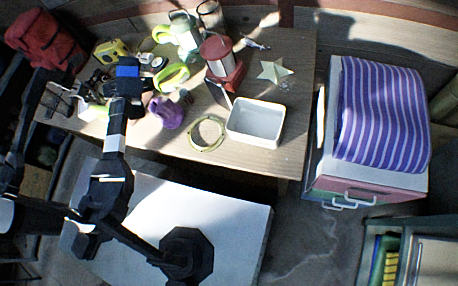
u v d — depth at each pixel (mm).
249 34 789
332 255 1097
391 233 969
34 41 721
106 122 803
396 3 506
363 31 661
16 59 1244
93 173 387
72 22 974
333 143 672
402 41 626
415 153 508
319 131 907
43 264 1510
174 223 711
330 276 1054
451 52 558
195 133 681
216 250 646
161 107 612
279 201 1294
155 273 657
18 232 858
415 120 538
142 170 1607
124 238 381
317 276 1073
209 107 705
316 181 724
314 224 1191
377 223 900
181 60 821
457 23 452
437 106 711
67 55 890
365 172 612
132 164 1650
